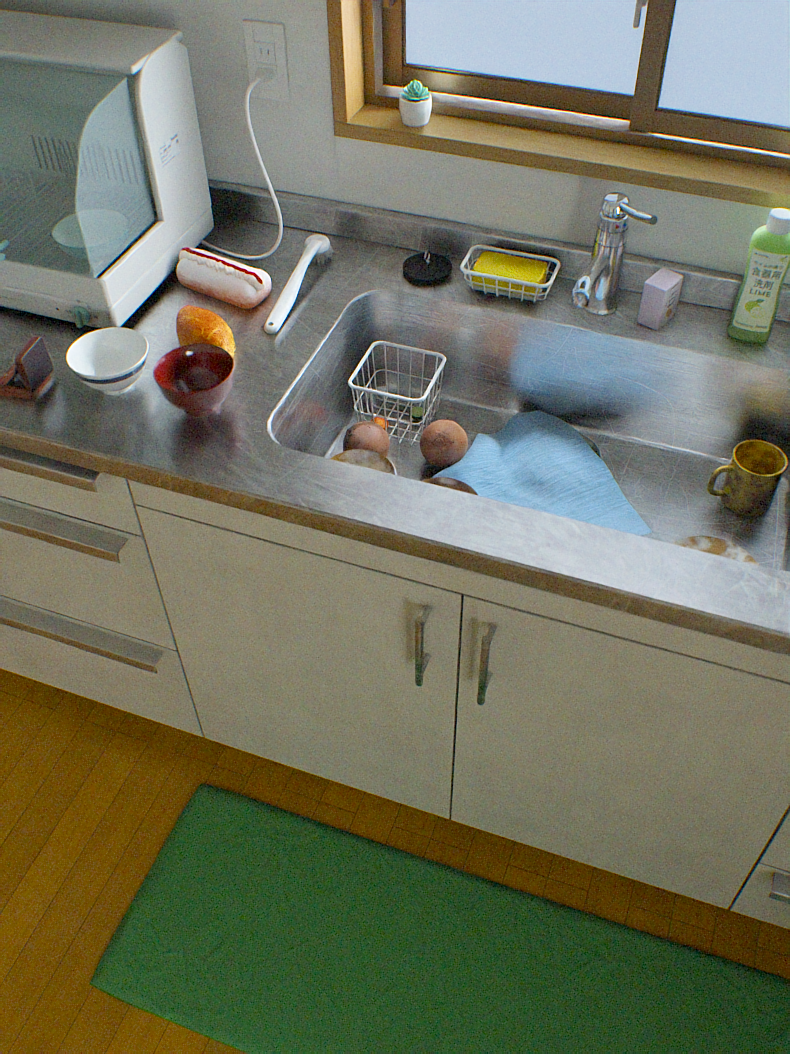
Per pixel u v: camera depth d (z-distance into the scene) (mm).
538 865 1818
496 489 1539
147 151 1464
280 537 1363
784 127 1419
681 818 1509
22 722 2037
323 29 1478
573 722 1429
